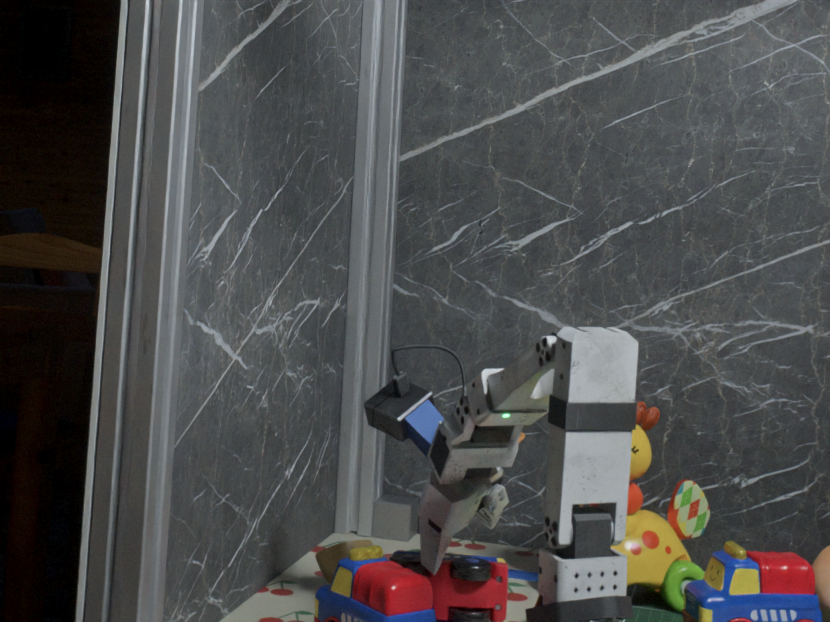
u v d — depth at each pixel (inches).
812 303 54.77
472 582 46.71
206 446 44.26
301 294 52.79
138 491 36.58
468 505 43.41
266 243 49.06
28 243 133.76
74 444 125.23
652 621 47.71
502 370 40.98
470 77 59.58
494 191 58.72
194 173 42.91
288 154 51.06
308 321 53.64
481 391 41.76
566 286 57.44
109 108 263.84
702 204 56.35
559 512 37.21
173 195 37.67
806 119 55.65
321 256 55.00
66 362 193.97
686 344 55.88
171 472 37.92
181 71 38.00
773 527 54.18
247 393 47.60
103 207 261.76
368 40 59.39
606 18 58.30
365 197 58.65
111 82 264.37
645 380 56.14
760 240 55.58
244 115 46.80
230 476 46.27
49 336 107.91
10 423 120.56
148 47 38.26
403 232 59.58
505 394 40.66
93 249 131.76
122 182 37.75
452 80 59.78
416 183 59.68
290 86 51.12
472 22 59.85
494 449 43.22
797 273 55.05
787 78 56.03
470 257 58.66
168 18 37.96
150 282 37.19
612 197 57.36
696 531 50.76
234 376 46.43
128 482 36.73
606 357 37.76
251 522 48.22
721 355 55.46
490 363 57.91
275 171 49.79
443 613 46.55
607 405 37.69
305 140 52.86
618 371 37.90
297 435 52.68
